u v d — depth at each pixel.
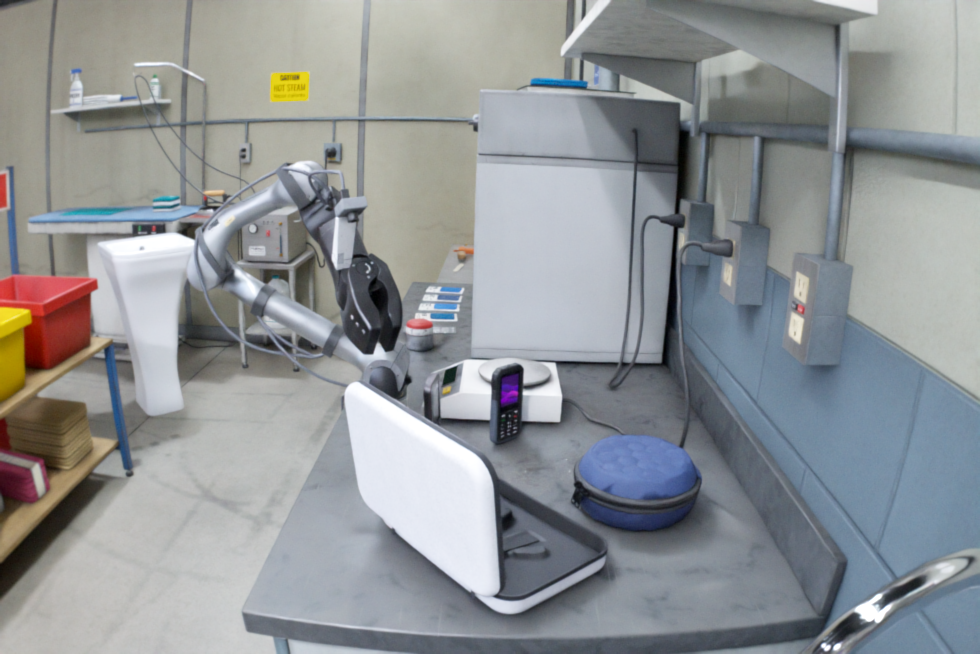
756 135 0.970
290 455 2.879
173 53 3.865
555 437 1.151
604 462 0.900
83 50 3.824
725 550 0.819
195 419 3.127
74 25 3.776
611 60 1.227
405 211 4.139
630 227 1.440
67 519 2.105
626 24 0.842
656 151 1.403
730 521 0.888
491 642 0.662
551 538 0.829
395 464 0.737
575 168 1.410
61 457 2.140
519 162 1.406
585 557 0.789
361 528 0.849
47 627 1.519
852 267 0.707
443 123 4.019
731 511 0.915
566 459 1.073
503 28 3.889
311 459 2.863
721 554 0.811
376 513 0.888
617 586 0.752
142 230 3.468
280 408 3.357
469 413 1.189
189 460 2.721
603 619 0.692
